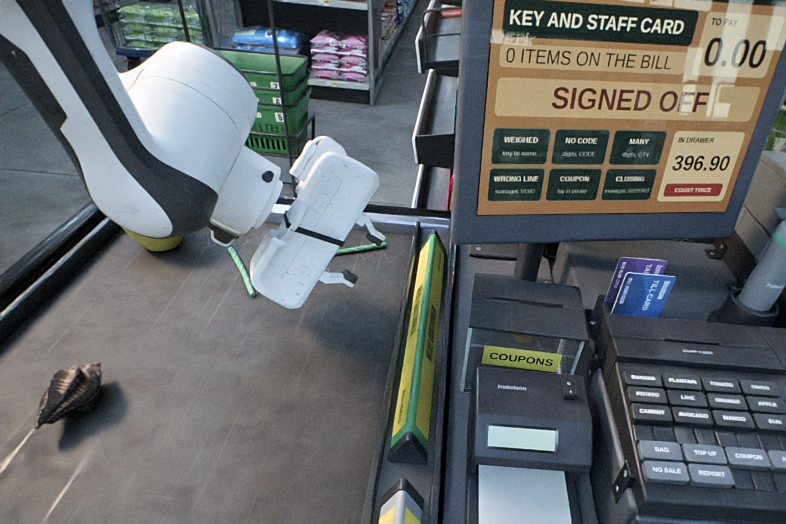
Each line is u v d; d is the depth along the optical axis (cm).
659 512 42.4
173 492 48.5
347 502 49.1
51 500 47.0
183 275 73.5
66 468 49.5
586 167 54.1
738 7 48.3
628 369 50.2
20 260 69.2
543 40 46.7
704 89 51.9
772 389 49.0
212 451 52.2
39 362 59.2
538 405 48.8
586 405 49.3
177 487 48.9
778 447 45.4
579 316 55.4
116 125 35.0
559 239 58.3
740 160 57.0
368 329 68.0
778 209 61.0
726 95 52.7
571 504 49.8
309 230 59.5
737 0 48.0
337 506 48.8
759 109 54.2
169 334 64.3
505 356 56.3
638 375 48.9
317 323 68.1
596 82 49.6
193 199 41.6
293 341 65.2
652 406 46.6
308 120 242.9
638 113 52.0
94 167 38.0
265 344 64.3
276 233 62.4
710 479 42.1
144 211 40.7
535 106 49.8
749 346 53.0
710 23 48.6
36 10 28.7
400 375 60.7
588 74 49.1
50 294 68.0
